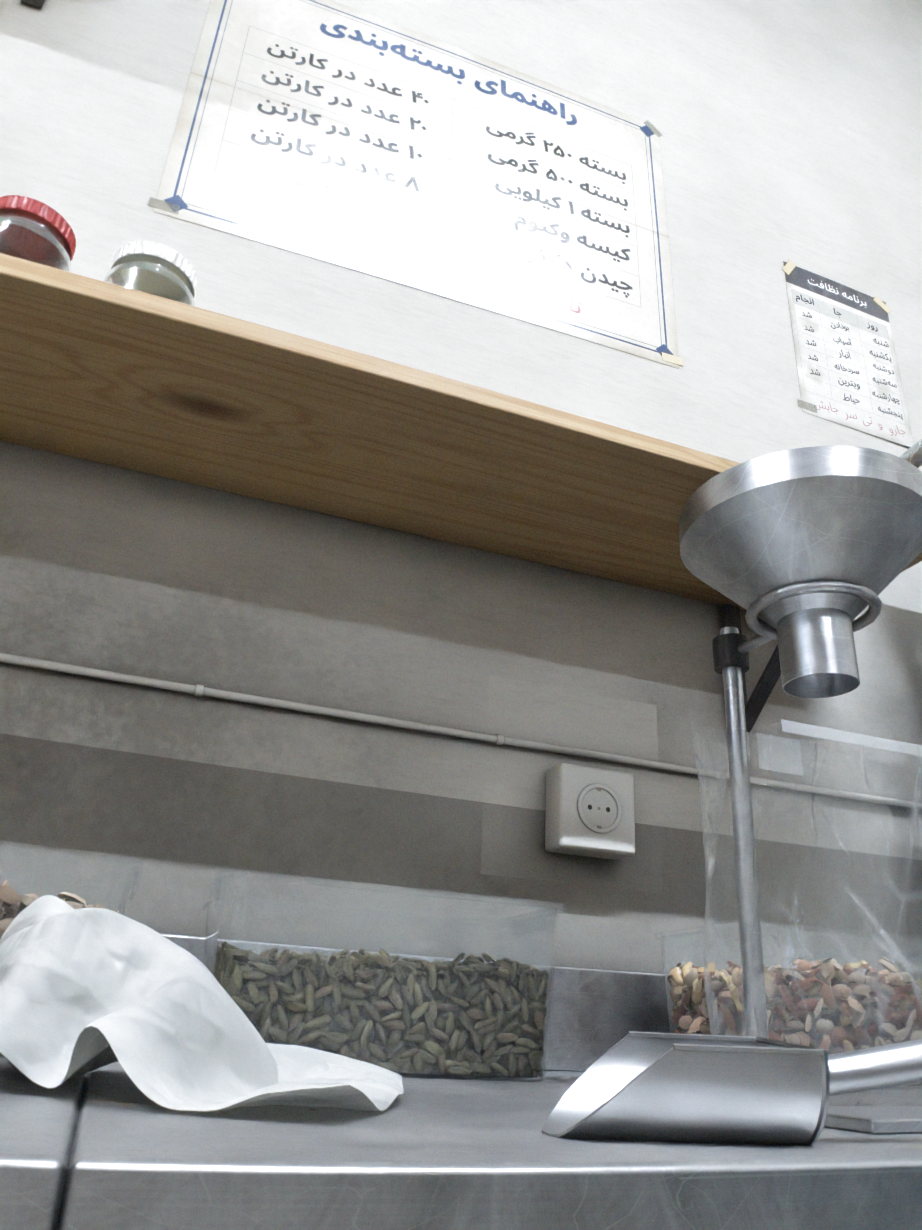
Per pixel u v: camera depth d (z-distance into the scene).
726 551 0.596
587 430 0.797
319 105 1.174
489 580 0.990
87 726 0.783
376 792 0.855
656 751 0.985
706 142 1.468
